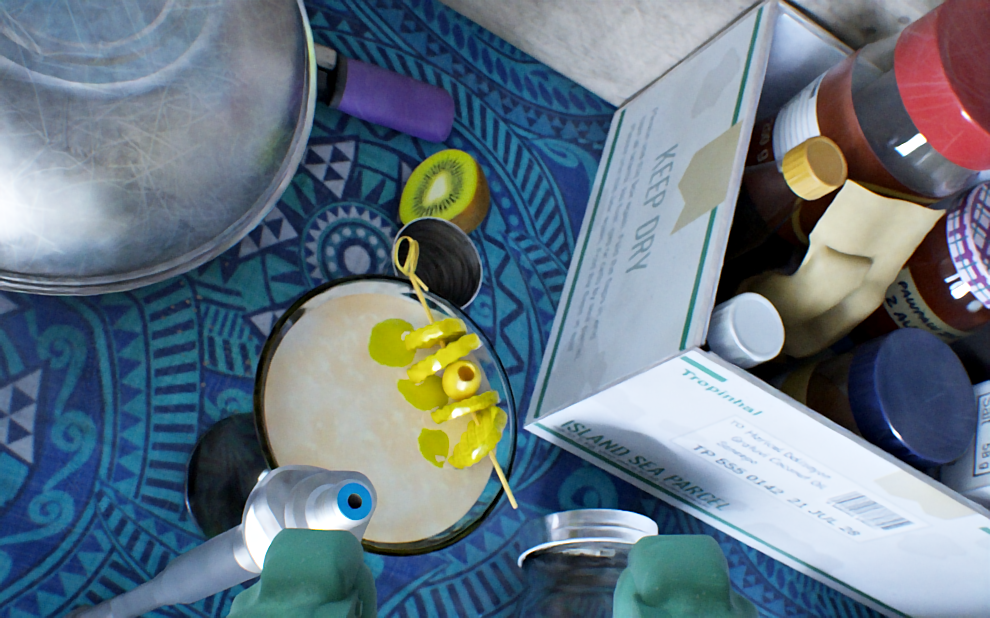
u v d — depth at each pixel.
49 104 0.560
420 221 0.638
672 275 0.668
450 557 0.690
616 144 0.819
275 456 0.501
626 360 0.667
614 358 0.680
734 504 0.747
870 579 0.787
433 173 0.732
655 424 0.689
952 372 0.700
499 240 0.770
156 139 0.587
